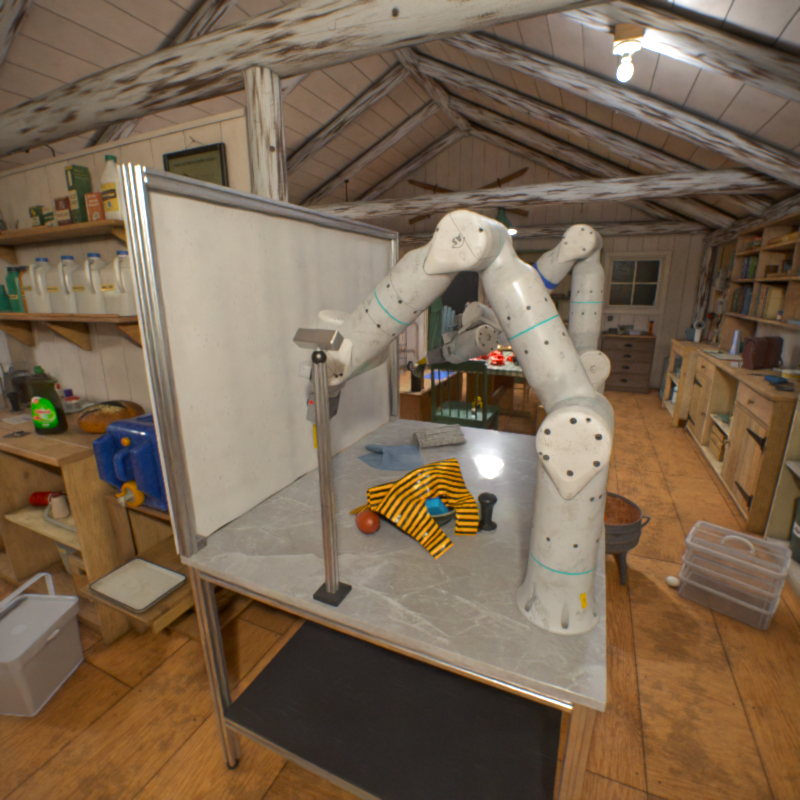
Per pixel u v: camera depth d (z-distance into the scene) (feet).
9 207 6.626
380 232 5.620
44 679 4.532
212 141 4.747
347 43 3.842
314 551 3.397
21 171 6.273
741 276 11.616
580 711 2.223
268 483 4.270
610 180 10.556
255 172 4.505
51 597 5.019
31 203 6.360
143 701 4.616
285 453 4.456
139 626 5.517
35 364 7.375
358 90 14.247
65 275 5.642
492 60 9.996
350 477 4.731
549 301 2.535
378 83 14.123
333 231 4.837
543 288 2.539
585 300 4.560
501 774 3.234
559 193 11.041
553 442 2.316
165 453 3.100
